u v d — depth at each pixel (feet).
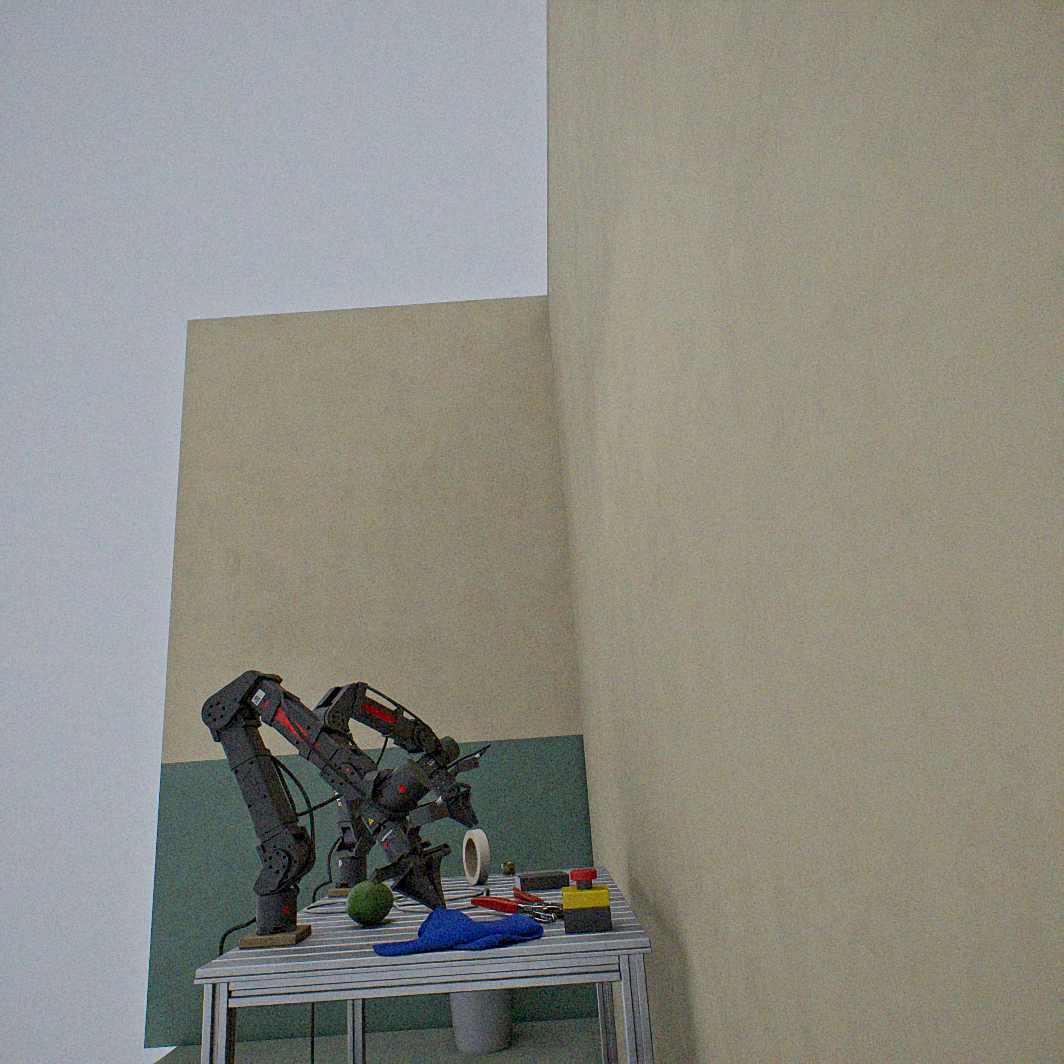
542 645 12.754
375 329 14.389
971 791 1.103
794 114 1.595
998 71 0.933
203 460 13.751
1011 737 1.000
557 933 3.910
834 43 1.382
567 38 6.621
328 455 13.731
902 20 1.146
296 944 4.087
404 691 12.596
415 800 4.220
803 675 1.776
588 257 6.115
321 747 4.346
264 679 4.536
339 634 12.868
